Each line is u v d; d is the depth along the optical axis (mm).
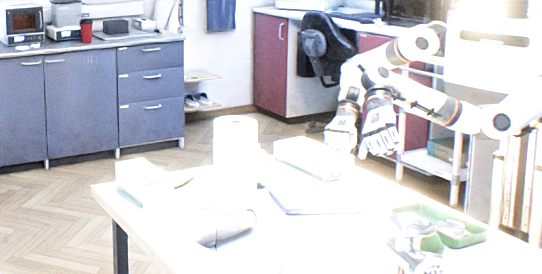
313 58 4752
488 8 4244
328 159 2081
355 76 2214
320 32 4672
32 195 4208
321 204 1868
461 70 1946
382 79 1654
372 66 1678
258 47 5690
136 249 3449
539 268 1517
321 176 2069
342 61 5373
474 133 1685
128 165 2040
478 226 1680
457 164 3538
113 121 4737
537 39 1754
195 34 5573
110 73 4667
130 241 3539
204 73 5520
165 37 4761
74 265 3309
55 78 4538
